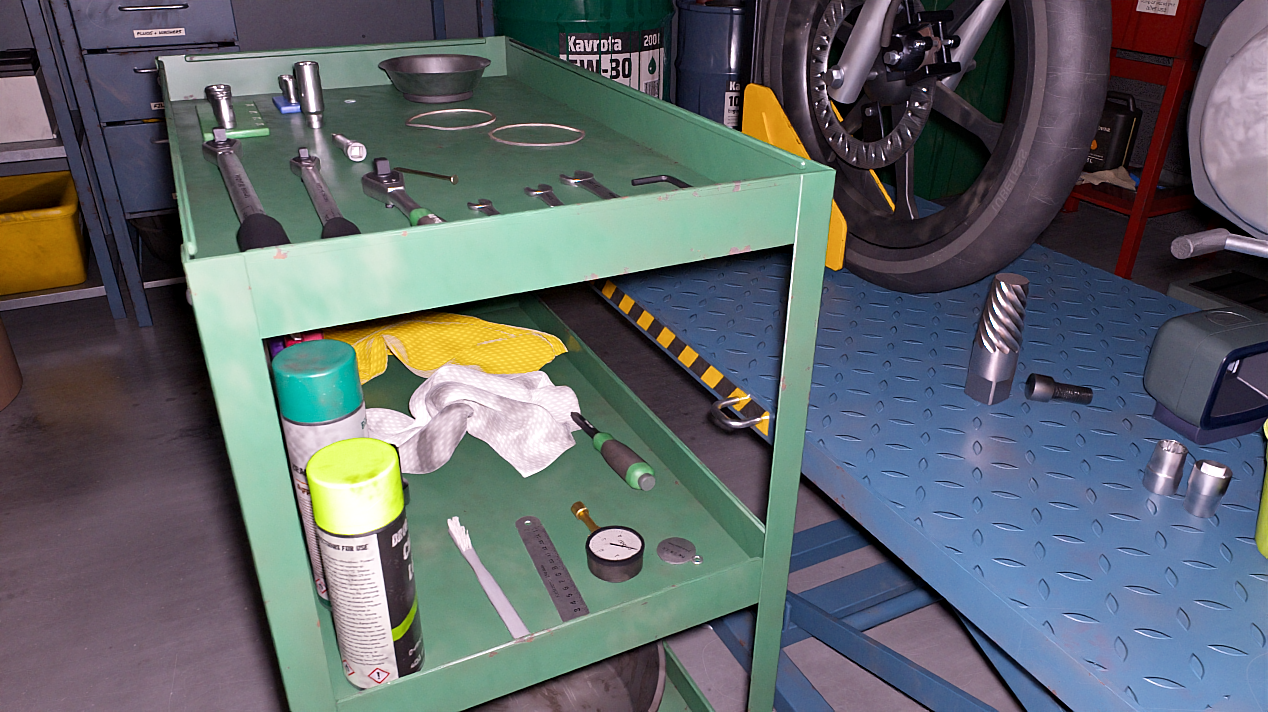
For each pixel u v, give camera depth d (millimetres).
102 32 2109
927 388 1024
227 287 478
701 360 1116
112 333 2389
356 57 1109
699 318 1186
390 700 656
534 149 862
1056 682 693
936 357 1093
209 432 1962
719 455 1900
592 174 769
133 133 2225
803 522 1701
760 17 1388
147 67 2179
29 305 2359
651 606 739
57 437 1939
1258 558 767
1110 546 779
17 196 2402
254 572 1564
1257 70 663
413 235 514
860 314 1202
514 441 1003
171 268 2486
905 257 1188
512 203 714
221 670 1368
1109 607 713
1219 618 703
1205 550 776
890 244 1222
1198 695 635
